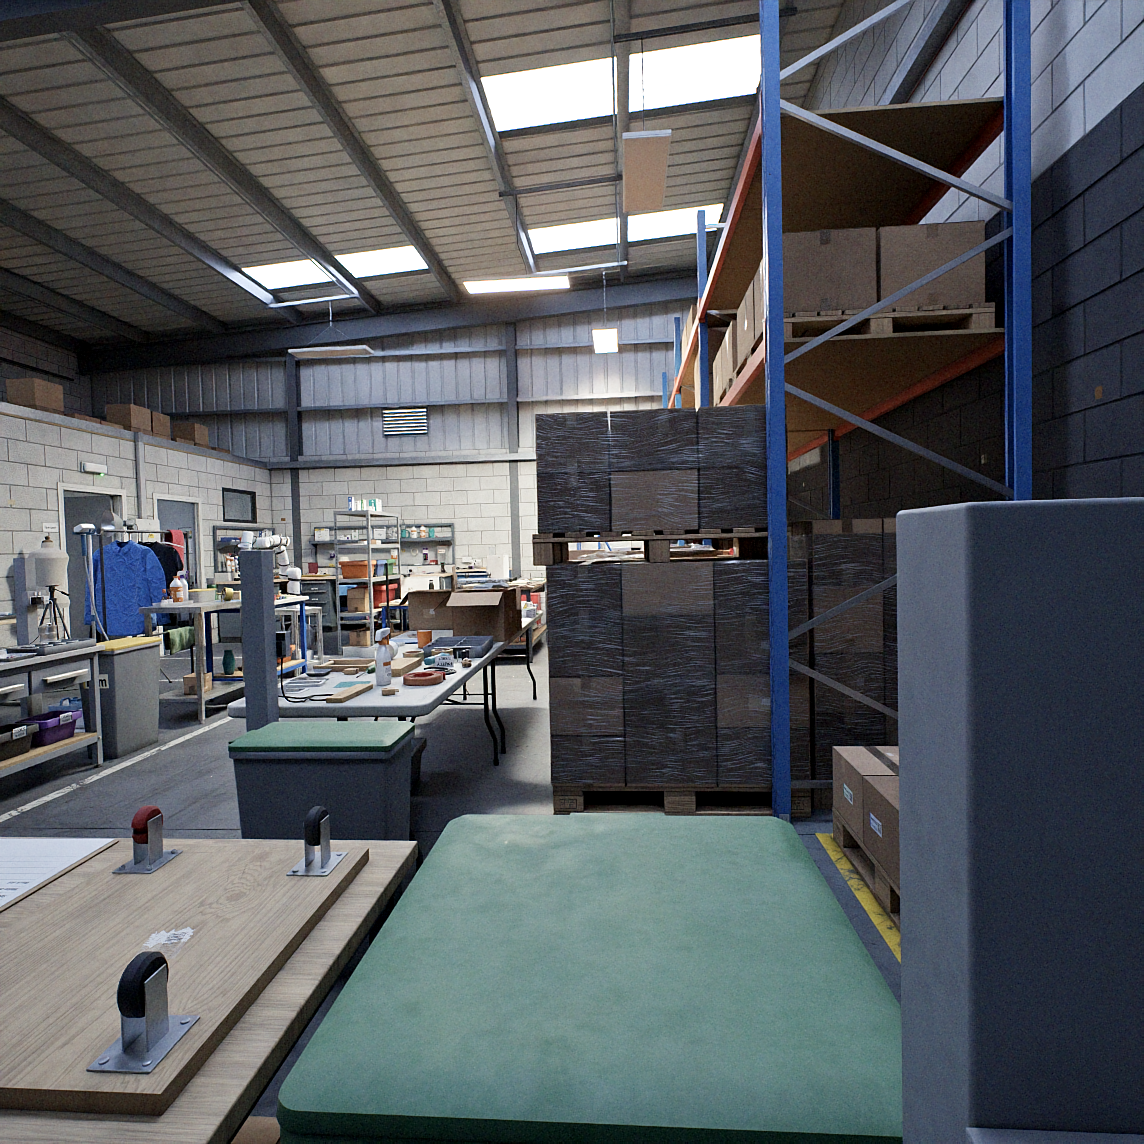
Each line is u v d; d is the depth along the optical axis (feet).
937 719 1.079
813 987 2.016
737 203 12.868
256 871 3.128
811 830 10.508
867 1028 1.841
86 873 3.287
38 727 13.264
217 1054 2.073
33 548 24.031
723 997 1.982
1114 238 9.262
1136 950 0.973
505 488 39.159
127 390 41.462
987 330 10.482
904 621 1.198
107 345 41.468
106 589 19.073
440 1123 1.630
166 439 34.197
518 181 27.778
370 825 7.033
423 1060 1.767
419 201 28.639
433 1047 1.812
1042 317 10.877
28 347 37.282
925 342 10.928
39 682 13.146
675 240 34.727
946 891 1.061
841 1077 1.676
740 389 13.002
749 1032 1.838
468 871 2.795
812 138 11.210
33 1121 1.843
